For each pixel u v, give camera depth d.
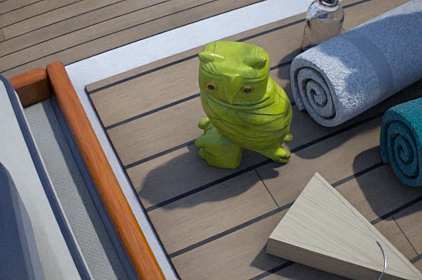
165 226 0.567
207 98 0.529
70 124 0.592
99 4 1.606
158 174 0.599
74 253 0.429
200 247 0.555
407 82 0.612
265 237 0.562
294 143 0.623
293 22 0.723
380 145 0.606
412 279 0.499
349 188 0.593
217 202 0.582
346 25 0.723
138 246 0.516
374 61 0.584
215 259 0.549
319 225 0.529
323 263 0.528
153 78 0.669
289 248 0.527
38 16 1.581
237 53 0.501
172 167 0.604
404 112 0.551
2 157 0.464
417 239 0.561
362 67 0.579
